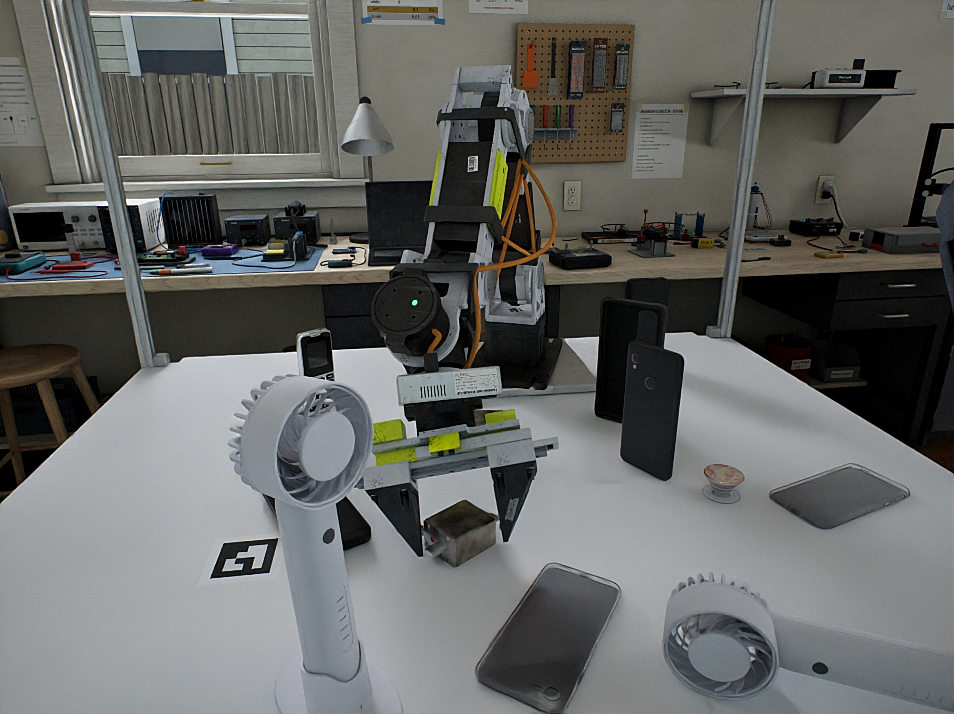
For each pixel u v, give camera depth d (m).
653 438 0.677
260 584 0.531
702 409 0.854
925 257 2.071
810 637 0.406
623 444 0.715
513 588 0.524
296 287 2.451
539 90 2.316
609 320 0.793
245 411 0.860
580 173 2.463
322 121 2.321
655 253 2.109
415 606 0.505
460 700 0.422
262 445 0.322
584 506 0.637
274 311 2.470
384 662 0.452
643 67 2.363
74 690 0.432
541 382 0.889
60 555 0.570
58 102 2.110
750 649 0.461
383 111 2.283
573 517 0.619
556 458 0.730
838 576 0.535
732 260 1.094
